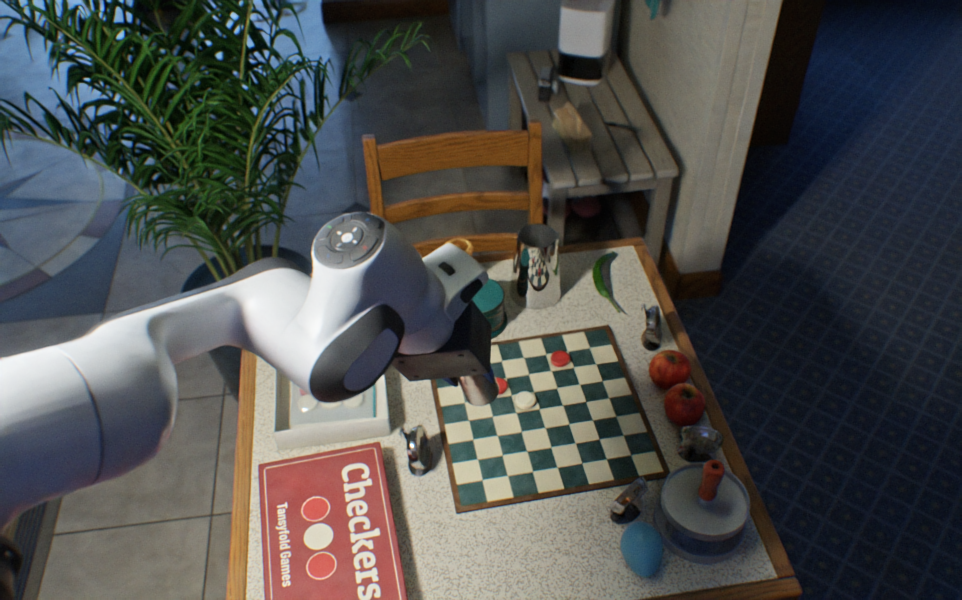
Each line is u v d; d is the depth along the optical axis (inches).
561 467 53.99
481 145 74.89
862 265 111.78
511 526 51.28
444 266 36.98
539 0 114.24
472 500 52.36
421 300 34.39
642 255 68.69
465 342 37.51
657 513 51.59
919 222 117.93
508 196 77.68
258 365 60.82
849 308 106.13
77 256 115.24
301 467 52.77
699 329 103.91
